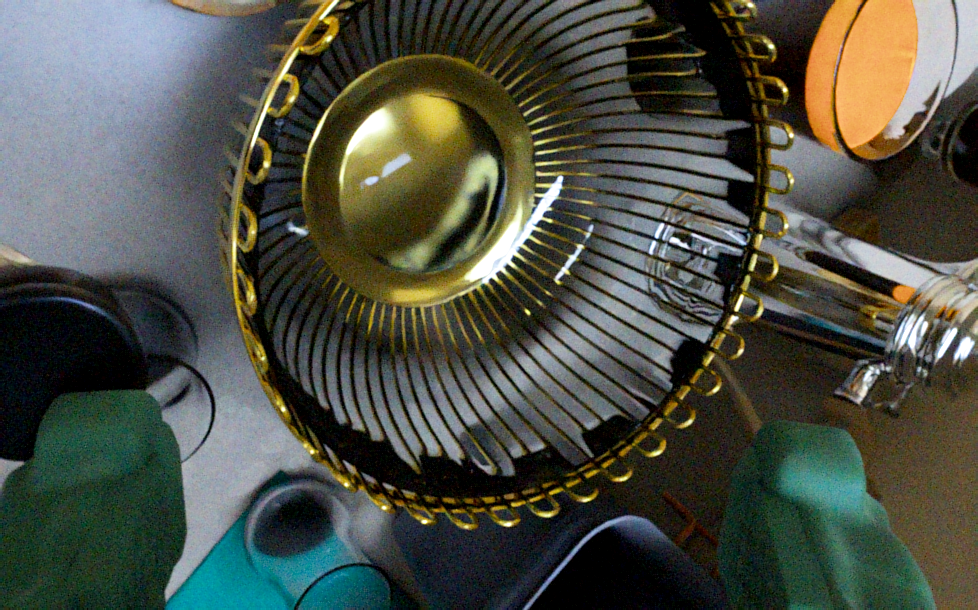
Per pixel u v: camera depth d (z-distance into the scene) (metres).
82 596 0.083
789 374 0.615
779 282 0.420
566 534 0.349
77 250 0.320
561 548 0.348
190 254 0.344
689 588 0.416
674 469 0.582
